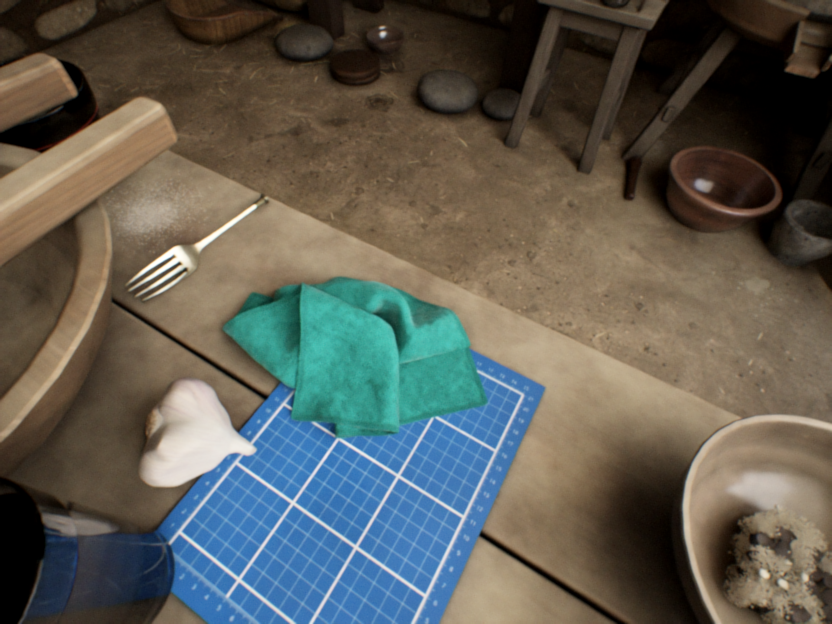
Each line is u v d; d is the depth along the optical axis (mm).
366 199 1342
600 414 327
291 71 1765
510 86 1652
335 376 321
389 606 254
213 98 1645
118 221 431
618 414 327
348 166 1432
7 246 253
